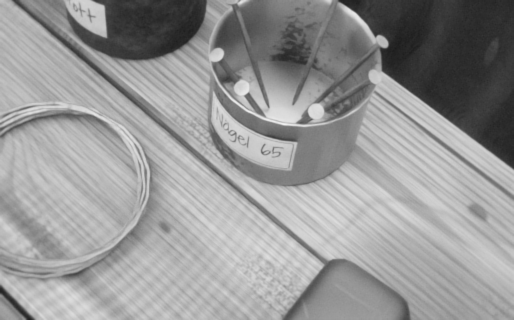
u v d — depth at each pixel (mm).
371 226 412
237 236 403
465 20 770
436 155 437
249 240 403
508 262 408
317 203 416
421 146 439
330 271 353
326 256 404
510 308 396
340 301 345
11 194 405
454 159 437
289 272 396
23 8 473
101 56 452
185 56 457
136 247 395
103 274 387
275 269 396
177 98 442
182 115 437
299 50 448
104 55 452
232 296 387
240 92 370
